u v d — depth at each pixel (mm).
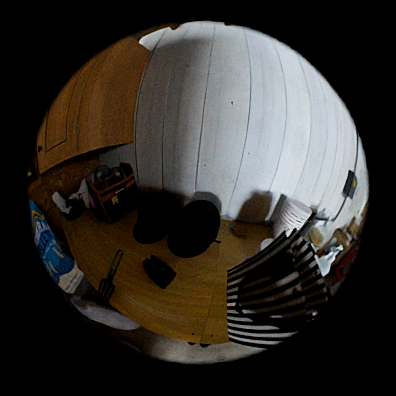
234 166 425
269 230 490
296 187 373
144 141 456
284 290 64
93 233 296
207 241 364
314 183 312
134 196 516
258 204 480
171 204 441
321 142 190
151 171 536
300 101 146
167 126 398
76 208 300
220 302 180
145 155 495
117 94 198
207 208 378
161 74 240
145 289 190
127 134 398
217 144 397
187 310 151
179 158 465
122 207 434
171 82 271
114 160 567
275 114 253
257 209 495
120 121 313
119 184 429
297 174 341
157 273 246
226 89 259
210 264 322
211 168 455
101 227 351
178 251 348
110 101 190
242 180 445
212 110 327
